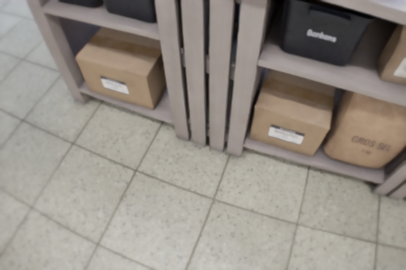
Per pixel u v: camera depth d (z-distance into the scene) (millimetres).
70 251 821
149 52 1015
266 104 891
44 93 1242
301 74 697
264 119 918
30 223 863
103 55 998
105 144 1098
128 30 777
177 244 873
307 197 999
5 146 1047
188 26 698
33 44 1458
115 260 820
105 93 1104
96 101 1232
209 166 1068
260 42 666
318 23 626
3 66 1341
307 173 1062
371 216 948
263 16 611
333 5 656
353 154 900
